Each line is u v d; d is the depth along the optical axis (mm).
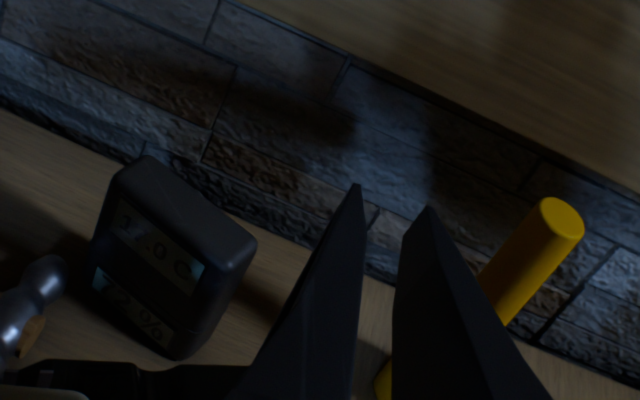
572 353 559
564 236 365
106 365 305
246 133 510
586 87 400
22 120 510
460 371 135
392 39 407
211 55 481
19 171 480
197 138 516
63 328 418
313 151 508
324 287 131
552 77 401
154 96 505
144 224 390
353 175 512
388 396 452
